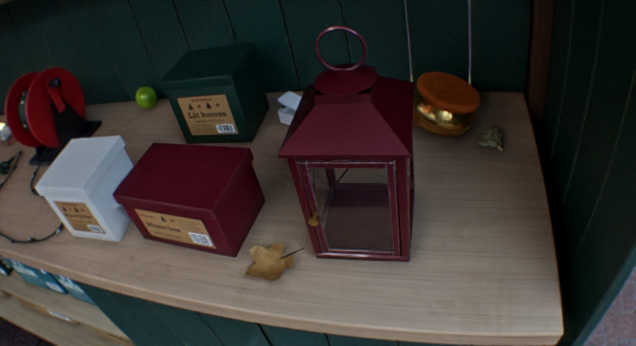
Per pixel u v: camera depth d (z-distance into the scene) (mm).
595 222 466
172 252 652
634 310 1217
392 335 508
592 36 464
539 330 447
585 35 492
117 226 686
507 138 714
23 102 863
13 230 767
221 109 791
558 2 608
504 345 498
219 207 568
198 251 646
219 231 587
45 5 921
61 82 847
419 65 836
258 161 786
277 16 834
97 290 707
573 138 582
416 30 785
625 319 1204
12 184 908
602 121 451
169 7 867
